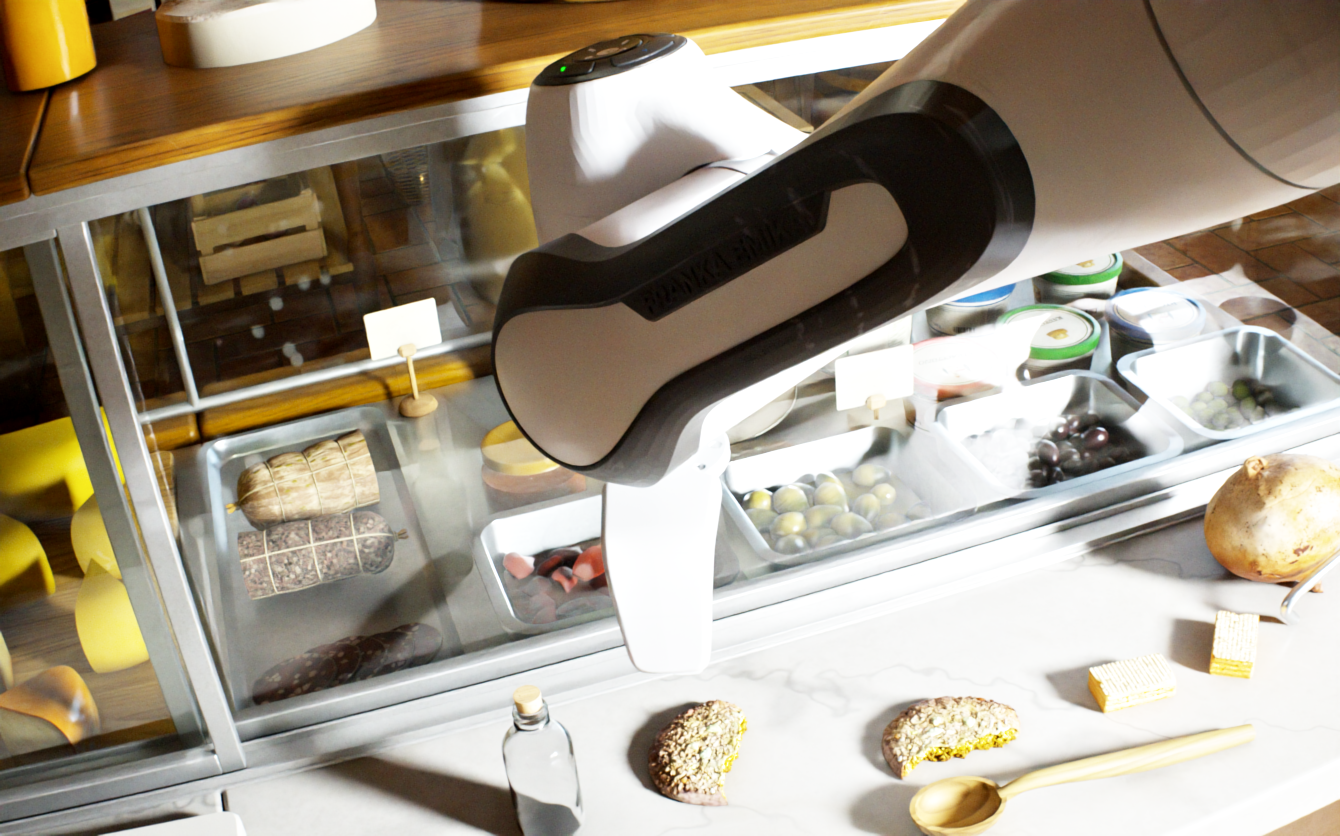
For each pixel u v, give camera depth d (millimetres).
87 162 660
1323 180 380
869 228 426
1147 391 1206
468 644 1082
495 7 820
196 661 832
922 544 1005
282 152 707
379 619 1146
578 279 517
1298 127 356
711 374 490
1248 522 910
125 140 673
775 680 924
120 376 740
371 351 1403
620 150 609
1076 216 405
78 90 776
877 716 885
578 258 522
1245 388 1269
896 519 1108
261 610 1167
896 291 429
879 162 412
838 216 431
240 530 1275
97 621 1041
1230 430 1237
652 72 600
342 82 713
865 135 415
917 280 423
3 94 798
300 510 1231
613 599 676
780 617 977
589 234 550
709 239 465
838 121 429
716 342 484
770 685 920
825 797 828
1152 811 787
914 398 1304
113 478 793
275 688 1062
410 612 1151
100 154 662
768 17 746
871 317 441
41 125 732
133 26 907
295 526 1165
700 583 669
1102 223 407
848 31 759
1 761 988
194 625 821
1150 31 367
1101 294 1468
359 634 1131
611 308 508
